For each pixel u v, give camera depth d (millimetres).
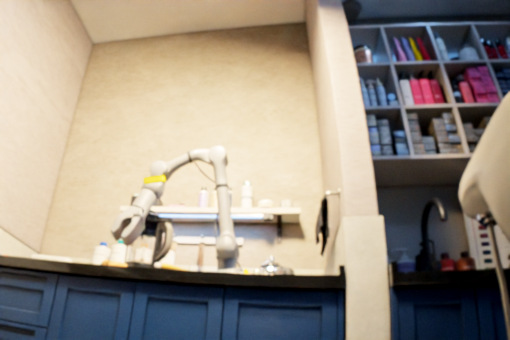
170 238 1556
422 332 953
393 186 1756
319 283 1125
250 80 2326
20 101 2076
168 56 2621
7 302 1444
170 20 2611
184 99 2407
